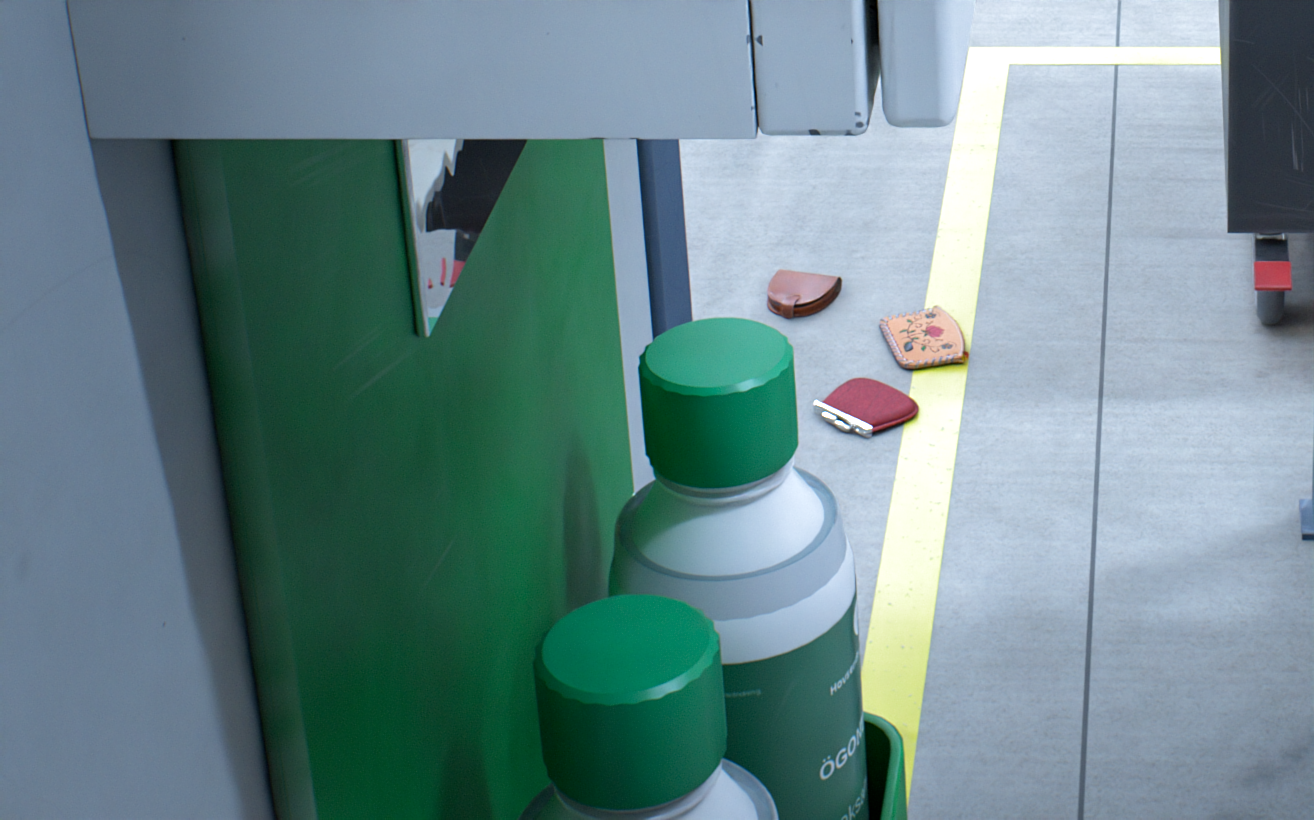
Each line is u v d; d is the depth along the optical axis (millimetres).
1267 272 3045
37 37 422
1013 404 2991
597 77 435
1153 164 3538
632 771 604
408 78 436
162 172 474
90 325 443
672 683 602
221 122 440
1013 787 2396
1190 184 3483
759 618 731
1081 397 3003
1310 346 3101
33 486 421
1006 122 3661
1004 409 2982
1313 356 3080
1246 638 2593
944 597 2660
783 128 438
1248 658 2565
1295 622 2616
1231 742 2450
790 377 735
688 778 611
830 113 437
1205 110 3689
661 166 914
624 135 439
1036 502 2812
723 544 732
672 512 737
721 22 431
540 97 437
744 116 437
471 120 439
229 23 433
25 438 418
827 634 746
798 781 754
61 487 431
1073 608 2641
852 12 430
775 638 734
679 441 725
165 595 476
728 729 740
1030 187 3480
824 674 749
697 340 740
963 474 2862
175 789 480
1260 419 2957
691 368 727
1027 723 2479
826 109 437
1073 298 3210
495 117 439
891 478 2857
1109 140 3606
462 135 440
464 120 439
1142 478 2852
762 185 3494
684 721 605
